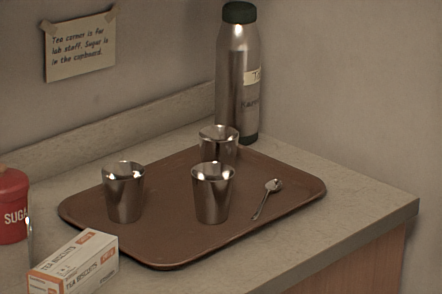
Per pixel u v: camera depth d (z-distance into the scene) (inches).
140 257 63.85
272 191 72.41
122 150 78.78
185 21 80.19
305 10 77.83
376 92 75.58
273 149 79.43
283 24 79.75
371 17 73.85
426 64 71.85
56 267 59.87
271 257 65.81
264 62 82.34
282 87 81.82
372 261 72.91
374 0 73.22
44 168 73.98
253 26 76.40
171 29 79.41
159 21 78.25
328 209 71.39
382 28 73.48
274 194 72.84
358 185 74.56
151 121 80.08
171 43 79.89
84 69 74.07
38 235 67.62
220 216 68.69
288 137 83.02
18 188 65.28
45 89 72.64
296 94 81.03
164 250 66.03
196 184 67.74
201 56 82.70
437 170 73.95
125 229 68.23
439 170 73.83
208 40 82.68
